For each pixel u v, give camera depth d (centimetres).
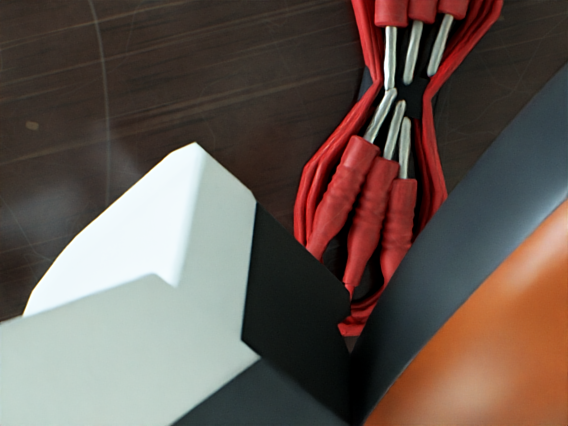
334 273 29.6
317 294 6.0
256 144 28.0
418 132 28.2
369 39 26.8
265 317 5.2
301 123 28.1
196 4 26.6
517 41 28.6
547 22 28.6
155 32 26.6
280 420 5.4
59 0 26.0
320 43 27.6
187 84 27.2
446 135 29.0
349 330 29.1
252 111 27.8
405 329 5.0
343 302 6.2
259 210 5.9
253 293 5.3
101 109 27.0
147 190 5.9
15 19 25.9
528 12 28.4
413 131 28.6
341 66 27.9
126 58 26.7
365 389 5.5
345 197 27.1
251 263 5.4
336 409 5.4
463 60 28.5
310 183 27.8
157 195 5.7
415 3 26.0
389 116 28.5
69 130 27.0
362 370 5.6
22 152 26.9
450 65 27.4
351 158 26.8
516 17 28.4
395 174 27.3
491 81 28.8
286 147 28.2
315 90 27.9
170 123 27.4
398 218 27.6
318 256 27.7
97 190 27.6
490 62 28.6
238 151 28.0
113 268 5.4
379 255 29.7
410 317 5.0
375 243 27.8
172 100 27.2
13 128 26.7
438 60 26.8
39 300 6.1
